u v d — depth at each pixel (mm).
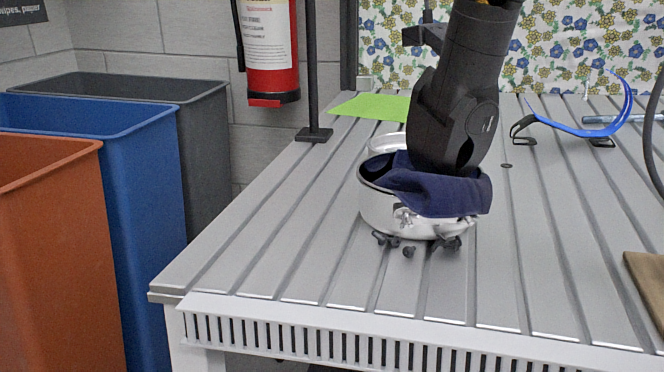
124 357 1256
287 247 648
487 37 541
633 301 548
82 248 1070
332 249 642
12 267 924
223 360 667
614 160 904
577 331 506
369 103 1272
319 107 1645
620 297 556
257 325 534
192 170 1463
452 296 553
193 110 1422
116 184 1167
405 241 659
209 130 1520
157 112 1361
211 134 1534
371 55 1385
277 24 1421
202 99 1463
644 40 1245
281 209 745
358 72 1404
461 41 552
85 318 1106
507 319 519
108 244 1145
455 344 491
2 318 967
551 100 1266
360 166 710
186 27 1650
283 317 528
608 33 1254
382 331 508
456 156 607
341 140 1034
